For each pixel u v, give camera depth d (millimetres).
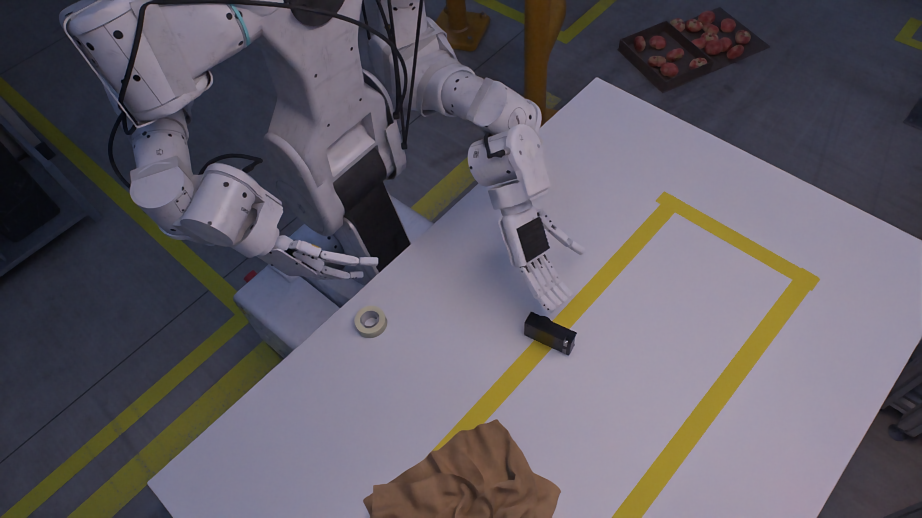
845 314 1056
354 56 951
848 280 1091
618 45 2651
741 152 1267
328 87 946
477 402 1015
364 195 1201
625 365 1033
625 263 1141
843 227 1151
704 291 1098
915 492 1610
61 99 2712
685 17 2722
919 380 1536
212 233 864
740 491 913
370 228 1260
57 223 2228
